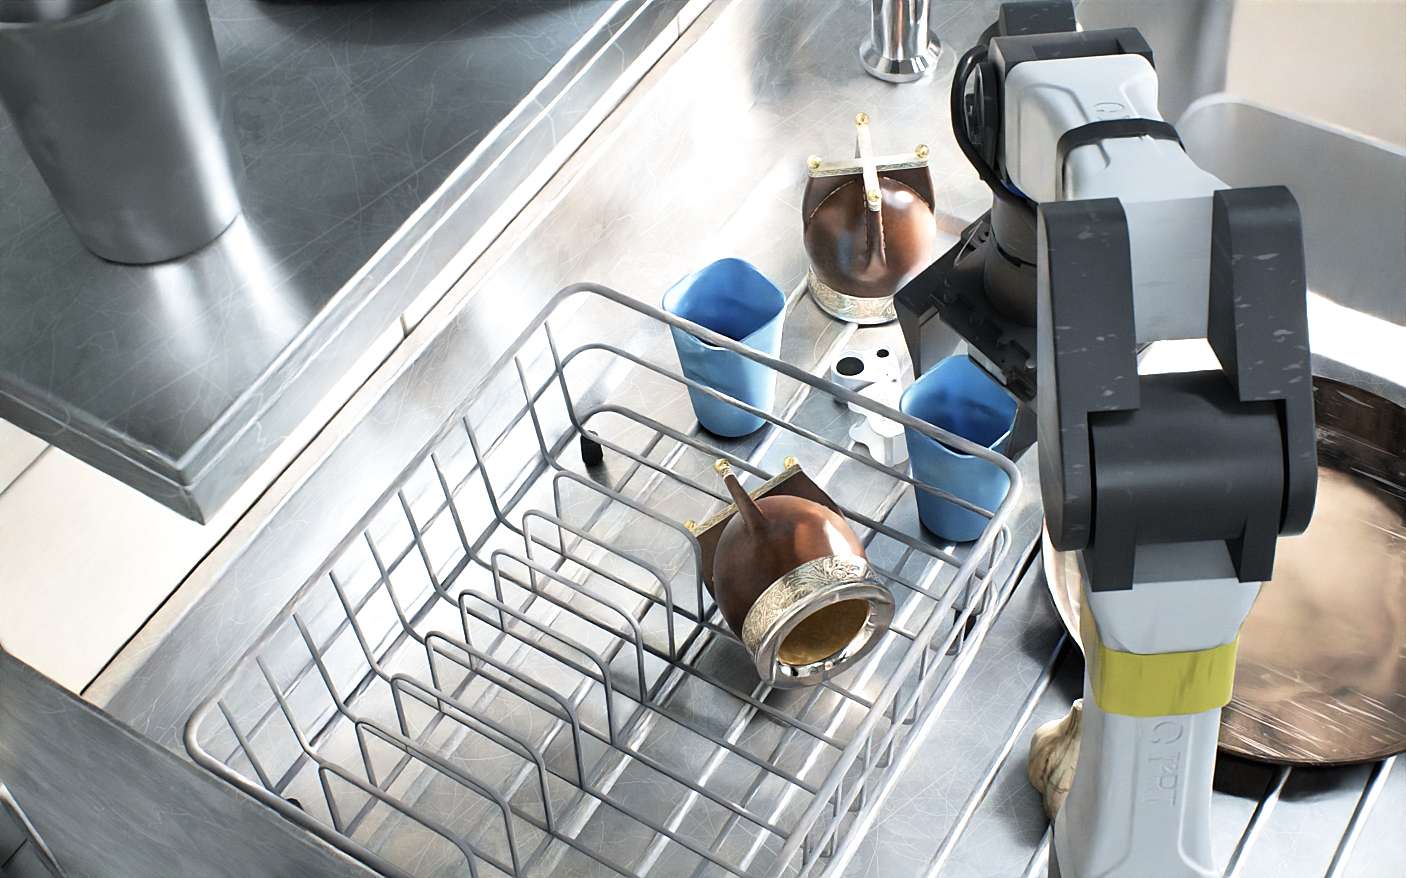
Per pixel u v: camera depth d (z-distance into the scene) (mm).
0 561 923
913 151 1363
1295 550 1132
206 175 603
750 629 1036
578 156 1237
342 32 684
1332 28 1709
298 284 607
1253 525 698
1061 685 1092
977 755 1069
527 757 1060
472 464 1215
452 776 1056
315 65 673
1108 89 824
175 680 1052
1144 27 1610
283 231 623
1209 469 688
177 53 566
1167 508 693
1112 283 687
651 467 1181
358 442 1120
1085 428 689
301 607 1134
